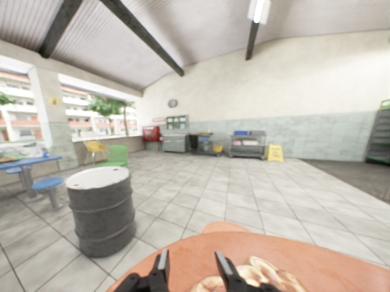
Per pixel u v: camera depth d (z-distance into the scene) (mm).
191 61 4024
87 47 2776
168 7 2211
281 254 329
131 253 934
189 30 2746
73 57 2942
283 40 3054
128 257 906
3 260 917
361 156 2840
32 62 2467
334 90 2832
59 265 868
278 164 2919
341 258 314
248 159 3453
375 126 2635
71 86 3927
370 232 1038
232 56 3601
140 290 99
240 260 318
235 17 2461
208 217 1280
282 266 301
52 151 2928
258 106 3549
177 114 4782
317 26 2580
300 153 3325
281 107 3320
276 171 2482
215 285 227
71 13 1965
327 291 253
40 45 2482
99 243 887
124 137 4683
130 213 1029
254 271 251
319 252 330
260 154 3494
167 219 1273
